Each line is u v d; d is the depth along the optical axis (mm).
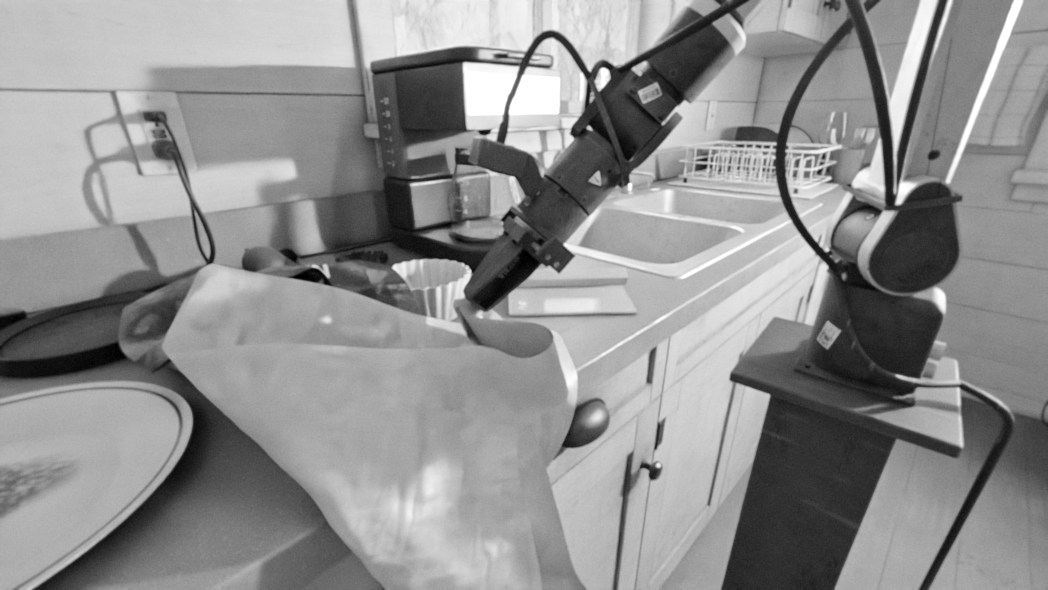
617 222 1201
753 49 1786
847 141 1760
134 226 649
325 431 276
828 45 287
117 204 646
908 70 344
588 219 1209
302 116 784
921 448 1632
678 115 380
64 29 565
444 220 853
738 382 426
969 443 1653
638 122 373
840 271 388
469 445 350
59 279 609
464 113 616
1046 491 1443
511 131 1051
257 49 711
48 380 446
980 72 309
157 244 673
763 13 1377
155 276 682
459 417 353
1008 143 1579
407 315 429
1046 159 1562
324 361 290
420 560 290
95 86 598
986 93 1579
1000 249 1716
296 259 714
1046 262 1642
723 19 332
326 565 296
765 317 1053
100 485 309
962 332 1864
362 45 805
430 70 642
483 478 345
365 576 382
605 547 758
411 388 326
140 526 285
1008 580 1174
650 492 819
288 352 280
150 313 460
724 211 1377
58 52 567
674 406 782
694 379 818
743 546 518
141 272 669
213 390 272
